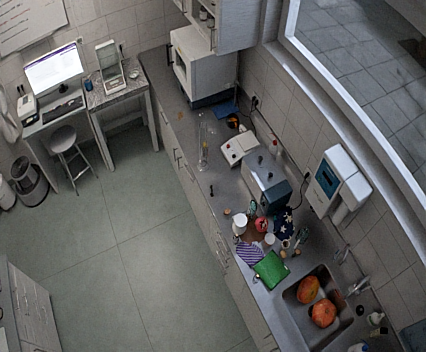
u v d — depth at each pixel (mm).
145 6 2498
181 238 2788
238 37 1869
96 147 3337
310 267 1736
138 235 2787
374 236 1453
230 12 1691
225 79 2302
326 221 1861
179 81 2446
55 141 2581
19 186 2689
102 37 2493
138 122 3510
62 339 2193
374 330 1445
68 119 2879
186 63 2102
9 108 2378
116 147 3341
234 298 2359
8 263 1729
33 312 1842
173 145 2684
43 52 2239
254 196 1974
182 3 2054
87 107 2427
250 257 1761
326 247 1806
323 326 1656
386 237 1357
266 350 1922
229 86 2382
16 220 2783
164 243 2755
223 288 2545
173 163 3016
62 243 2692
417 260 1152
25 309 1728
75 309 2359
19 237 2681
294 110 1858
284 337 1514
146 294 2490
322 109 1606
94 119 2537
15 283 1729
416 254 1153
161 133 3176
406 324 1297
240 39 1890
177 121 2338
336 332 1637
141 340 2269
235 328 2356
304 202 1980
